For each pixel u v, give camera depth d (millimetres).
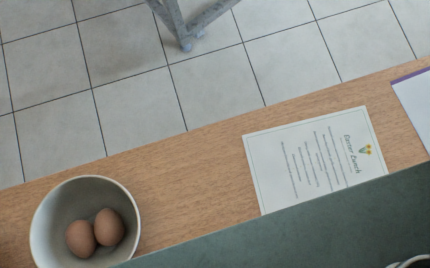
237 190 631
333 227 331
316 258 325
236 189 631
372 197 337
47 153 1607
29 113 1656
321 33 1730
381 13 1749
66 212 603
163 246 610
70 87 1684
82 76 1697
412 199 336
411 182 340
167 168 643
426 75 677
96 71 1702
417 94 668
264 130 656
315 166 638
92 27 1761
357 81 677
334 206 336
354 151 643
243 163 643
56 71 1706
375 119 658
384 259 324
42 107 1662
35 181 642
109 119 1641
